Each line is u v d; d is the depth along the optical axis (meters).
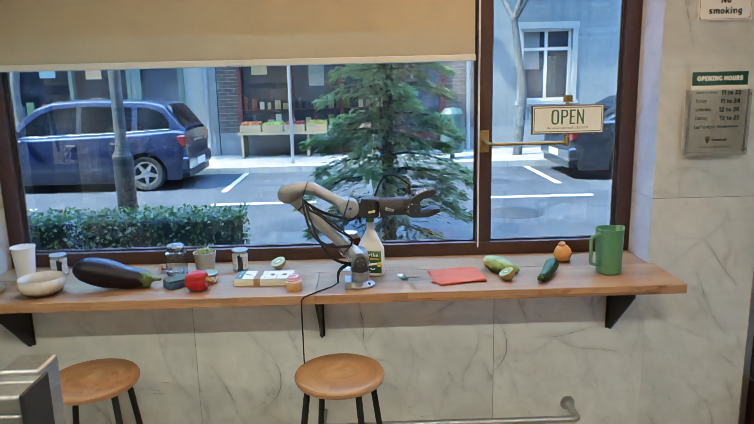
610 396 2.610
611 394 2.608
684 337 2.563
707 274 2.511
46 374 0.300
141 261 2.647
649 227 2.477
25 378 0.297
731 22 2.316
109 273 2.273
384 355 2.552
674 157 2.413
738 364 2.592
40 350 2.517
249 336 2.524
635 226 2.604
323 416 2.357
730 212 2.462
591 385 2.598
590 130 2.439
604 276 2.338
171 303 2.206
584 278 2.320
